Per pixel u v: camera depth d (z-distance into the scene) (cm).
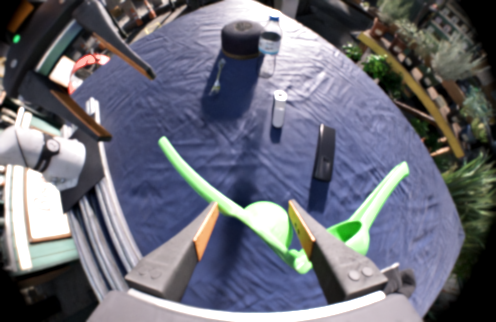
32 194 55.3
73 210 30.1
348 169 33.7
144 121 41.3
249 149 36.8
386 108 38.9
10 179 40.2
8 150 11.6
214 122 39.6
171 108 42.0
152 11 220.6
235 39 40.0
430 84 47.7
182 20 60.8
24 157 15.7
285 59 46.3
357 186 32.2
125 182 35.6
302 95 41.1
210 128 39.1
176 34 56.0
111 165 37.5
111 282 23.2
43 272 40.3
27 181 54.1
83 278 90.1
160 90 44.8
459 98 37.9
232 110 40.5
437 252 21.2
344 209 30.7
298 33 51.8
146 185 35.2
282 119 37.3
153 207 33.3
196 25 57.4
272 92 41.8
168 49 52.3
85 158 33.8
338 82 42.5
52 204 70.5
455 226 22.1
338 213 30.6
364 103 39.7
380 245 26.5
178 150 37.7
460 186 36.4
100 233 29.3
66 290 80.2
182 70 47.0
